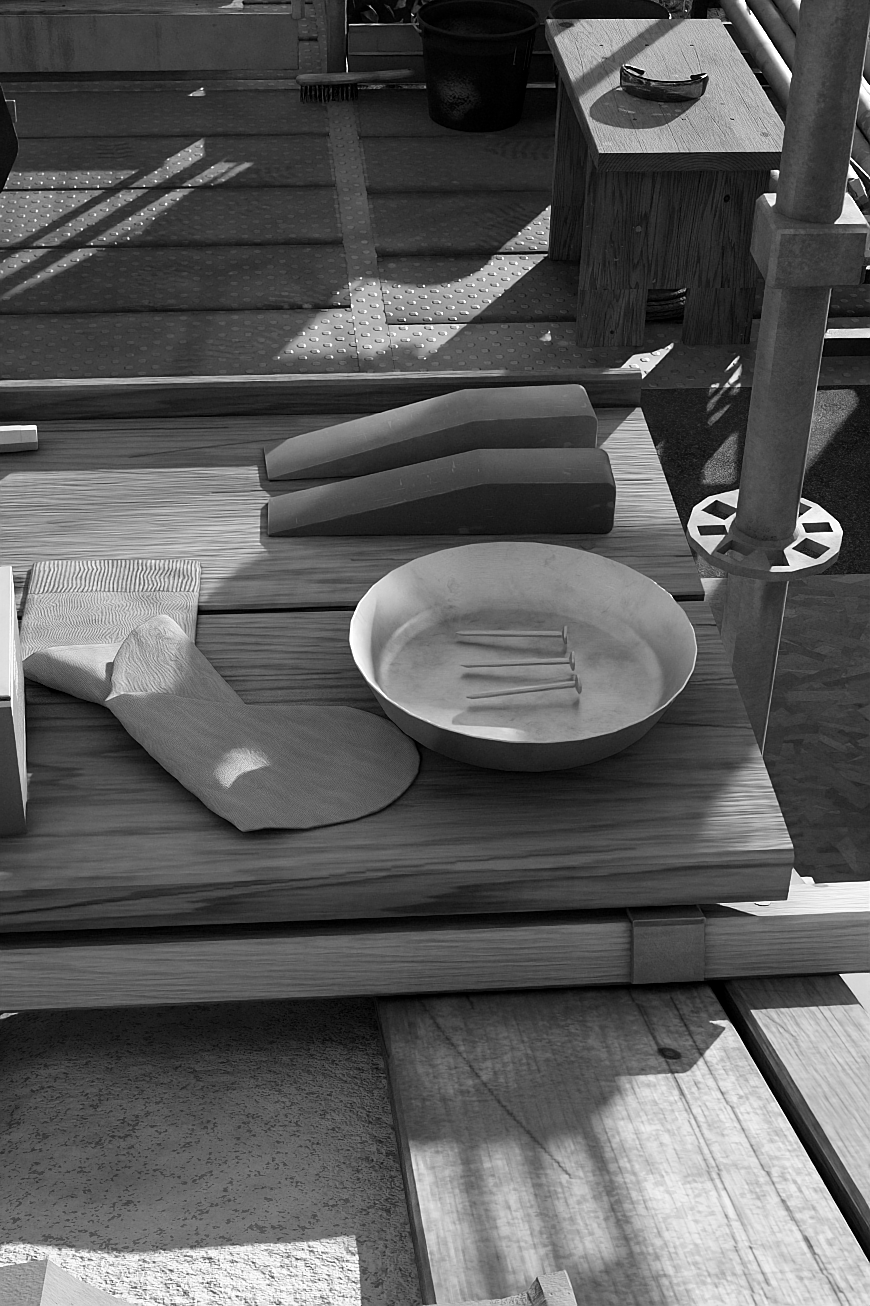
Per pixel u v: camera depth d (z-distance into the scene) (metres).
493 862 0.823
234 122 4.871
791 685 3.089
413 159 4.715
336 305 4.101
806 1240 0.650
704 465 3.629
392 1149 0.765
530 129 4.882
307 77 4.948
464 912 0.835
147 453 1.075
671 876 0.833
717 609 3.248
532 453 1.026
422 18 4.835
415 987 0.839
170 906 0.818
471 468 1.015
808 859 2.770
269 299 4.114
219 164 4.664
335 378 1.109
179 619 0.950
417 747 0.881
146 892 0.813
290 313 4.066
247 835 0.832
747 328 3.991
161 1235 0.701
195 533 1.014
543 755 0.830
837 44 1.382
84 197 4.497
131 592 0.966
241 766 0.850
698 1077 0.768
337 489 1.029
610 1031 0.810
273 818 0.831
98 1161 0.760
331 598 0.971
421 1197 0.680
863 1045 0.788
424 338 3.994
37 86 5.031
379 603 0.910
